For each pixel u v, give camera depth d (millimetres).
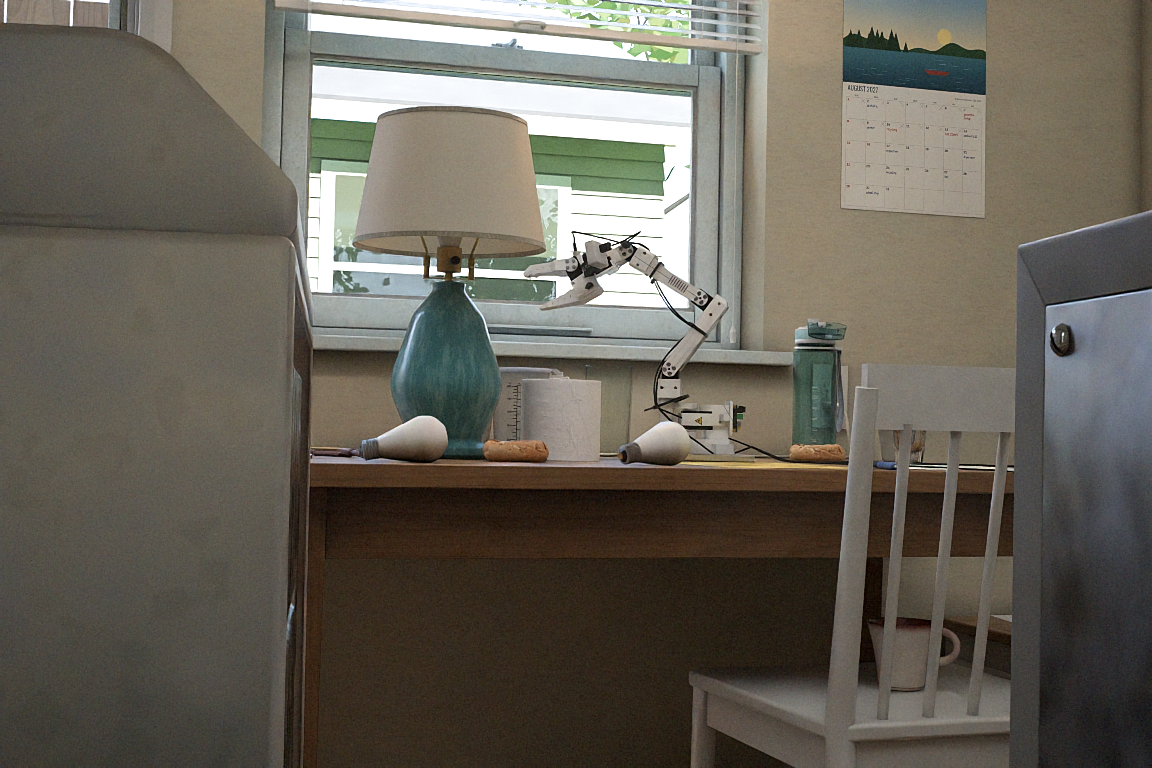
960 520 2040
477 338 2106
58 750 653
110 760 656
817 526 1981
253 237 674
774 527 1964
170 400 664
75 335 658
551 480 1832
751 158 2843
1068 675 424
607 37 2690
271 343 672
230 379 668
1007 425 1807
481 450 2104
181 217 681
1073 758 420
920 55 2869
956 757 1847
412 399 2083
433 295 2126
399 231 2029
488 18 2631
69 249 659
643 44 2730
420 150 2044
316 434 2540
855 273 2822
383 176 2068
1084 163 2965
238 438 668
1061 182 2949
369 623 2557
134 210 677
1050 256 443
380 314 2693
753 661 2748
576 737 2652
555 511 1884
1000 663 2652
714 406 2307
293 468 1093
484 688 2609
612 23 2709
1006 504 2060
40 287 657
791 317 2784
